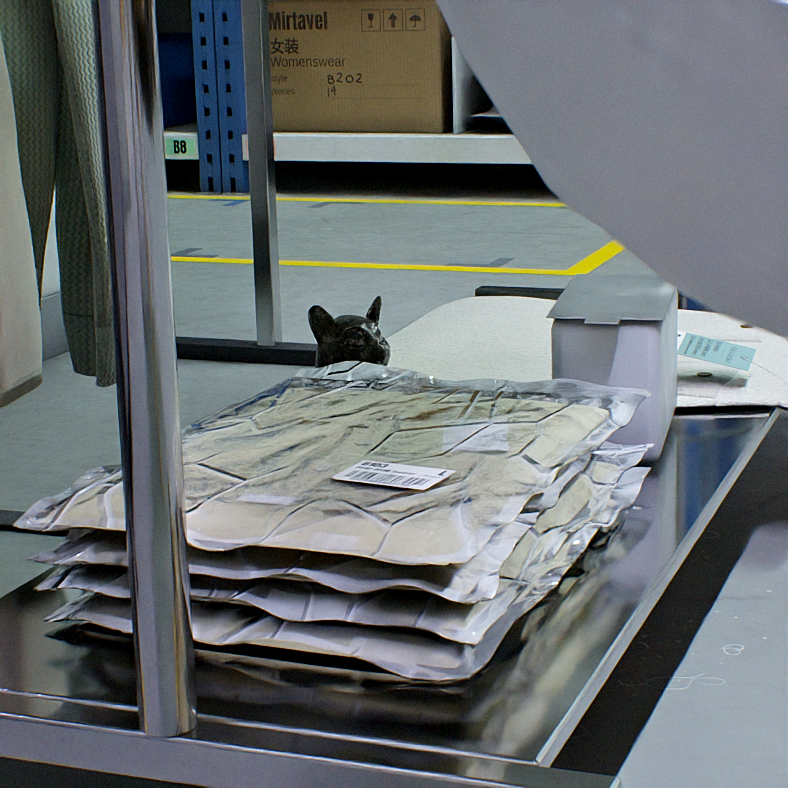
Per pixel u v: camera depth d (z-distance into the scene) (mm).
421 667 938
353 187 3939
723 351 1494
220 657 960
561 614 1008
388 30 3720
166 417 827
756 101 137
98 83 794
